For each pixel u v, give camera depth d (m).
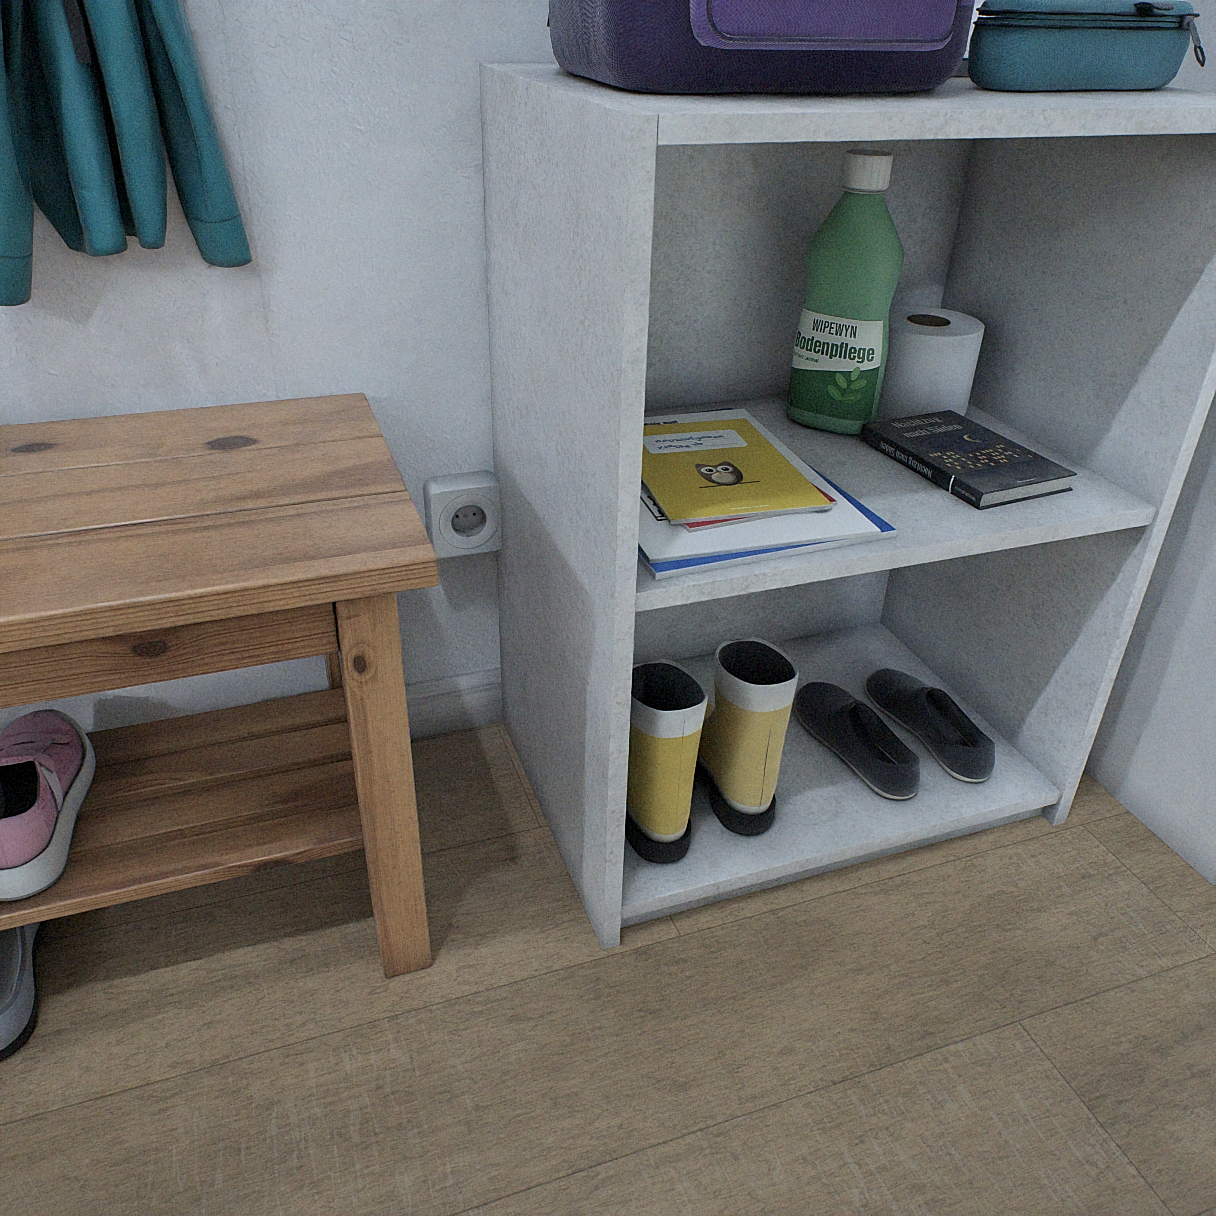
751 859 1.043
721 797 1.078
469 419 1.098
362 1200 0.793
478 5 0.905
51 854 0.868
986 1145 0.844
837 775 1.157
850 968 0.992
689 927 1.029
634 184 0.637
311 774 0.998
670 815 0.998
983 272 1.131
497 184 0.923
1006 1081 0.894
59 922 1.013
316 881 1.067
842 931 1.030
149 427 0.930
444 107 0.937
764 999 0.959
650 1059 0.903
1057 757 1.142
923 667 1.344
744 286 1.108
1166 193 0.900
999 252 1.103
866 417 1.078
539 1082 0.881
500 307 0.982
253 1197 0.793
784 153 1.049
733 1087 0.882
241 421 0.948
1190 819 1.111
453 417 1.090
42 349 0.923
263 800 0.965
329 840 0.924
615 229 0.668
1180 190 0.886
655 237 1.046
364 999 0.947
